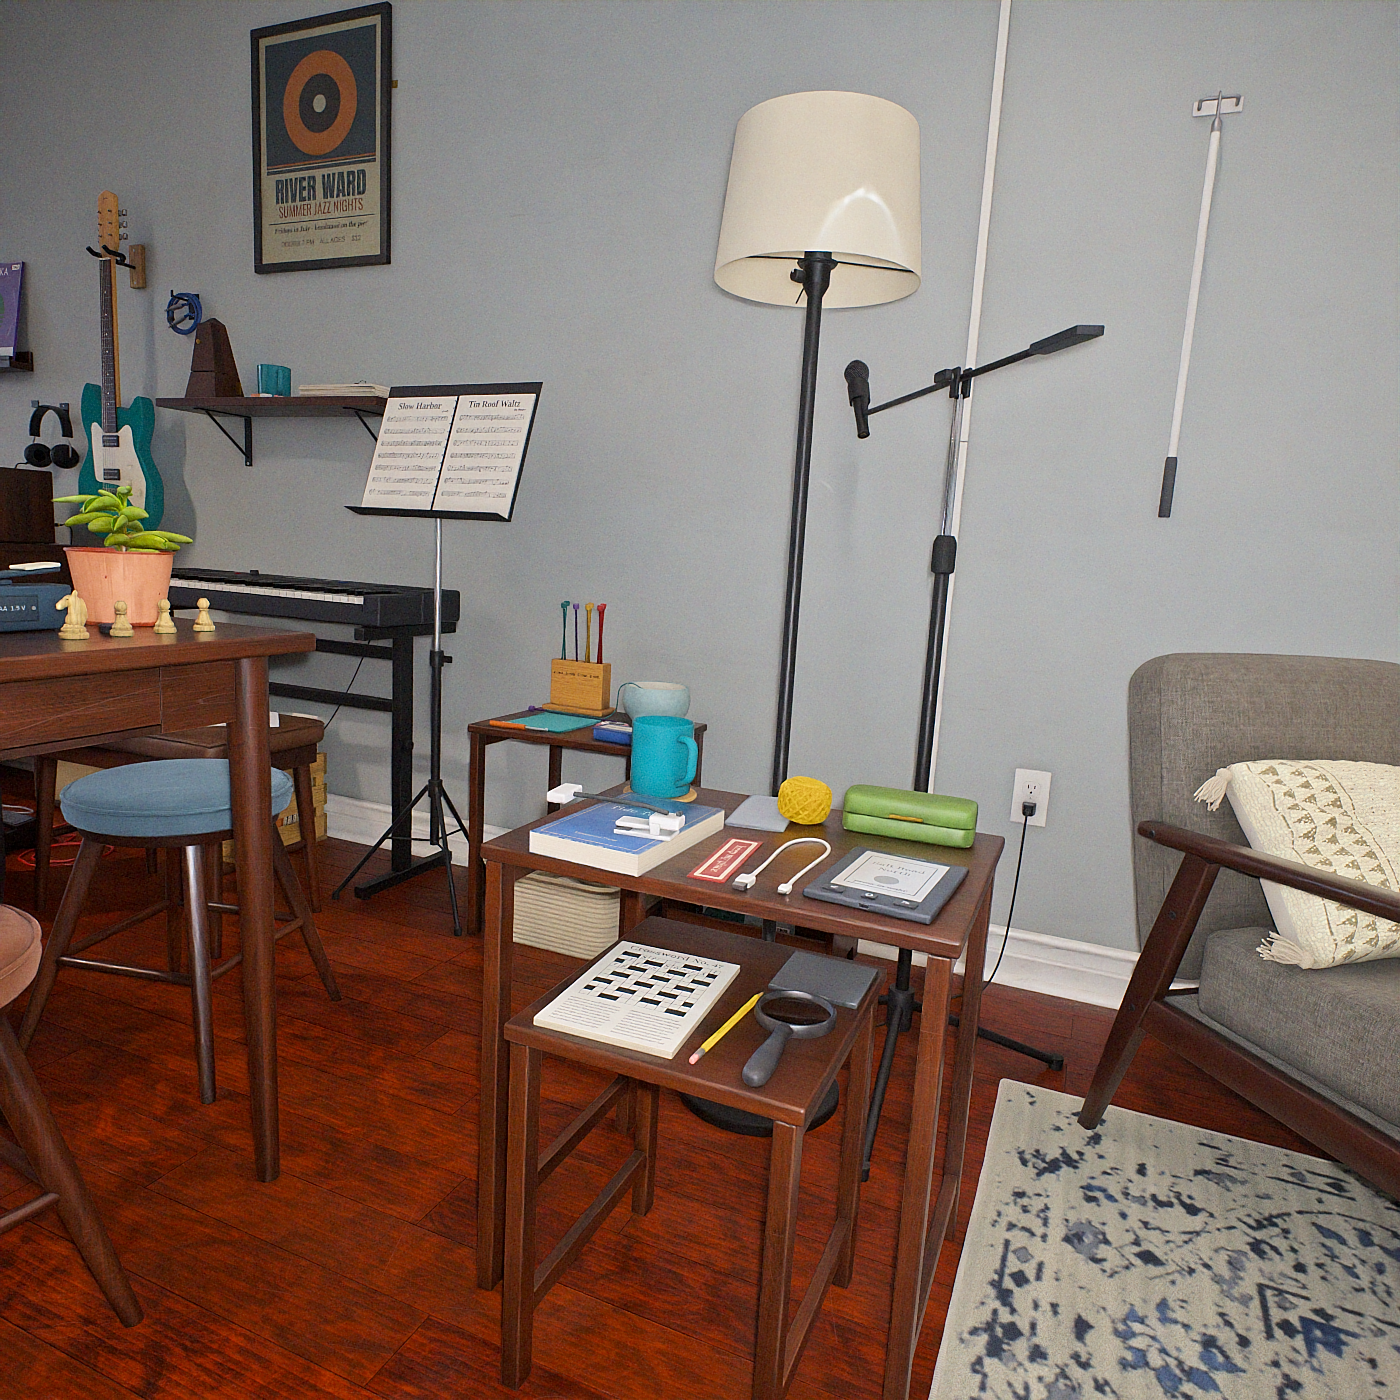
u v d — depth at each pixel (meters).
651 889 0.979
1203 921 1.398
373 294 2.519
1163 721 1.433
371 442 2.582
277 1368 1.020
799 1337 0.982
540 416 2.367
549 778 2.398
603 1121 1.487
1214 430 1.800
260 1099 1.283
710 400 2.187
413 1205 1.279
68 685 0.986
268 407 2.488
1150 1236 1.291
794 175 1.254
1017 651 1.990
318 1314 1.093
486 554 2.480
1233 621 1.827
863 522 2.083
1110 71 1.794
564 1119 1.487
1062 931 2.025
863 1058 1.126
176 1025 1.697
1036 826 2.019
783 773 1.506
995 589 1.992
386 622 2.196
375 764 2.718
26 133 2.957
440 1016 1.781
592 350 2.288
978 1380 1.047
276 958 1.980
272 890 1.253
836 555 2.116
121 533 1.178
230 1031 1.687
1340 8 1.647
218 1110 1.460
